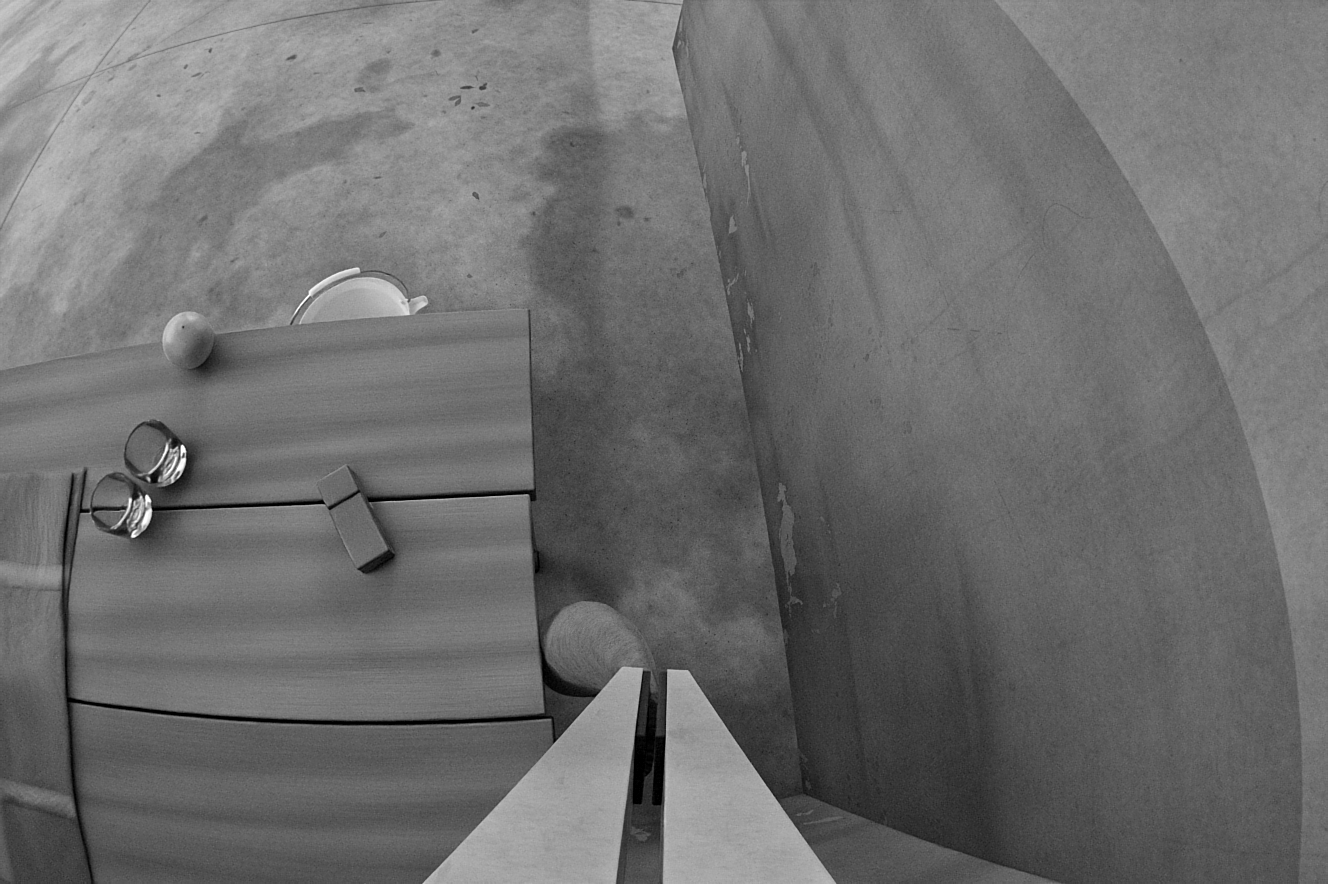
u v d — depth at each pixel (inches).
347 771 12.46
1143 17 12.34
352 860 11.65
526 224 59.82
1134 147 14.62
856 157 33.25
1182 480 14.68
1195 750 13.08
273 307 51.60
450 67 67.52
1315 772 8.44
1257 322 11.38
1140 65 13.25
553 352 55.17
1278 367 10.84
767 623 50.03
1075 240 18.31
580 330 56.47
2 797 8.77
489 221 59.21
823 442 41.38
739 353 57.84
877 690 34.54
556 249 59.30
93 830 9.75
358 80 64.49
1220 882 10.54
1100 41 14.54
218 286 51.21
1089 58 15.31
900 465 32.00
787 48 40.18
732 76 52.90
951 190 25.16
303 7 69.79
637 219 62.50
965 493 26.46
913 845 27.90
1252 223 10.89
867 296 34.13
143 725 11.39
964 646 26.40
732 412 56.30
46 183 51.06
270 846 11.24
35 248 47.74
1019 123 19.85
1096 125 16.00
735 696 47.43
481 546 15.09
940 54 23.64
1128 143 14.83
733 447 55.08
